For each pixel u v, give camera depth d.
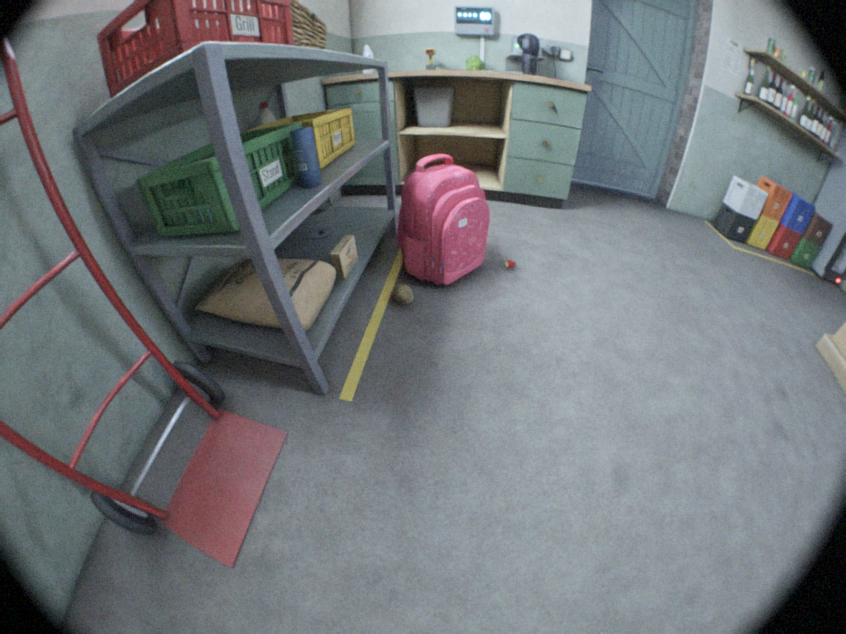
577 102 1.275
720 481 0.468
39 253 0.338
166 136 0.644
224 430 0.718
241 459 0.657
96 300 0.516
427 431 0.739
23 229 0.287
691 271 1.254
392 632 0.362
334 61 0.602
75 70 0.282
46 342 0.368
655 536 0.428
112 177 0.505
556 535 0.497
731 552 0.305
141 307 0.673
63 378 0.410
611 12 1.274
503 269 1.282
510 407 0.777
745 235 1.531
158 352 0.534
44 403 0.345
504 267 1.293
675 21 1.095
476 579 0.446
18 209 0.264
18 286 0.291
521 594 0.406
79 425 0.438
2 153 0.188
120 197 0.546
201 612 0.334
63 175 0.361
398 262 1.347
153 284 0.669
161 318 0.755
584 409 0.744
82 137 0.356
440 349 0.954
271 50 0.377
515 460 0.658
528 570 0.446
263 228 0.483
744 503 0.386
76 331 0.456
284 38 0.507
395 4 1.448
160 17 0.235
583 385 0.806
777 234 1.371
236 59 0.315
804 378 0.591
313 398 0.823
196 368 0.681
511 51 1.476
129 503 0.391
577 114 1.322
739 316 0.952
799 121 0.791
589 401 0.761
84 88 0.330
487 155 2.142
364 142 1.174
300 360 0.717
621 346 0.907
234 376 0.879
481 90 1.800
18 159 0.232
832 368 0.537
